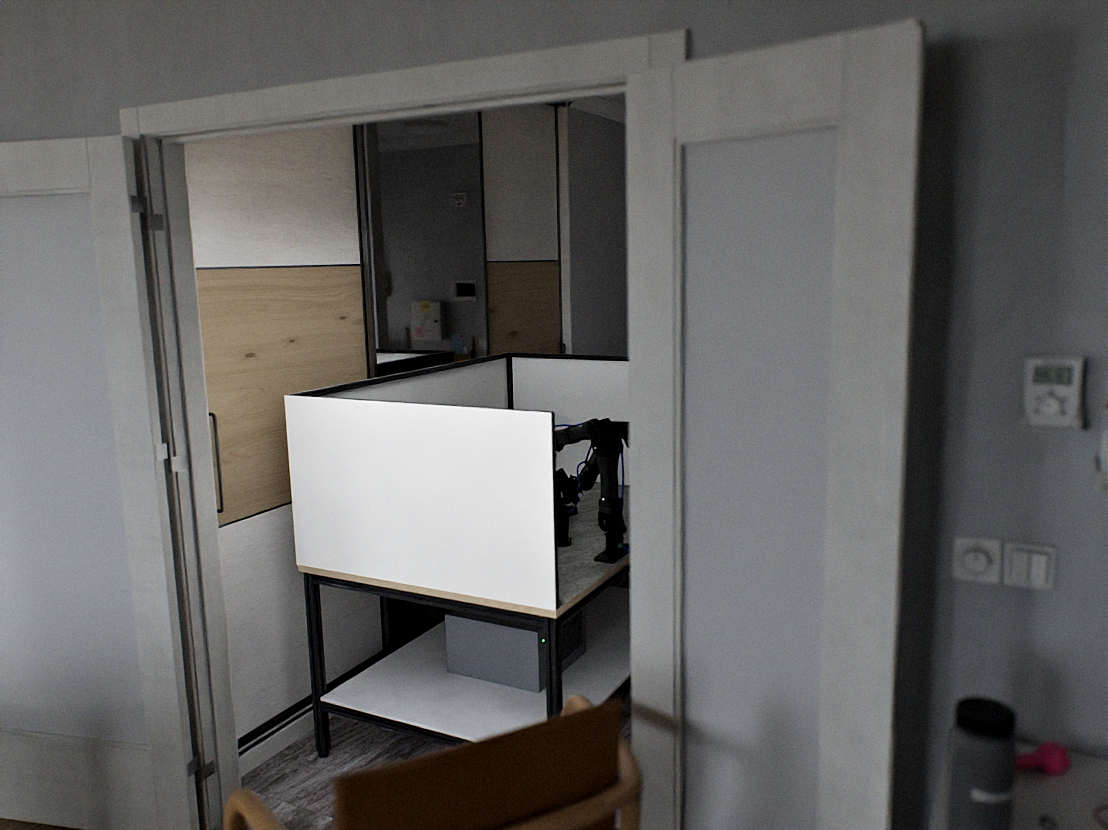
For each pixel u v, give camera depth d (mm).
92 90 2500
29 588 2694
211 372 2919
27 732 2775
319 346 3358
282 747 3232
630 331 1790
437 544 2764
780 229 1568
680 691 1842
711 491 1738
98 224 2414
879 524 1507
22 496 2643
